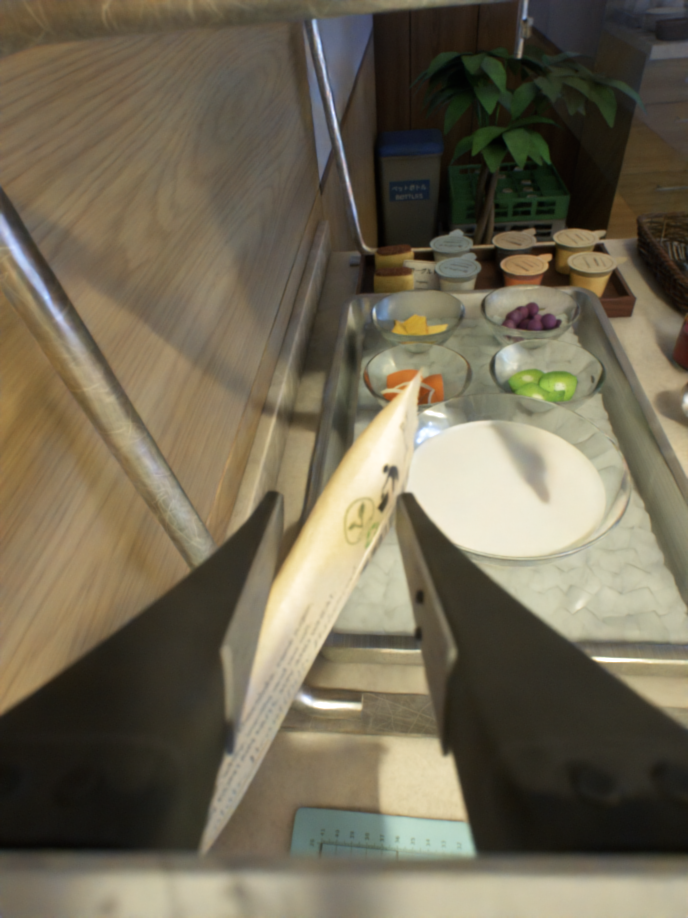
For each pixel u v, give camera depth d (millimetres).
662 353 748
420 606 110
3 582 232
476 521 453
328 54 1163
